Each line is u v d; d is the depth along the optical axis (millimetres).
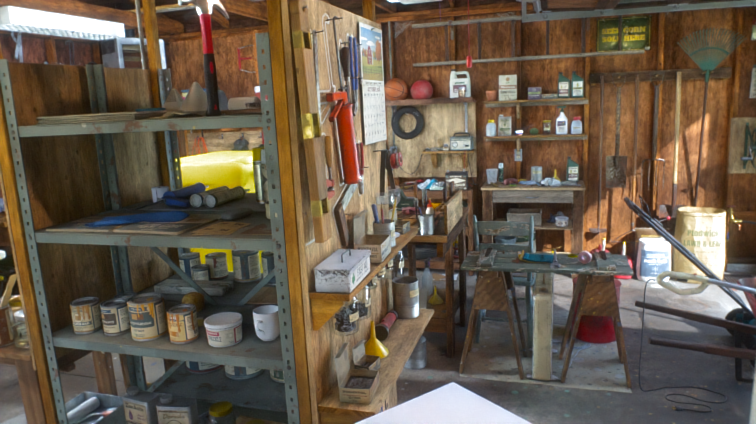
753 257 5118
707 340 3703
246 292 2214
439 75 5604
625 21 5037
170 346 1733
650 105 5116
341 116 1655
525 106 5430
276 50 1409
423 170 5738
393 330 2087
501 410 1423
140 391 1935
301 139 1466
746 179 5009
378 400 1599
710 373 3269
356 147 1857
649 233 5019
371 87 1987
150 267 2426
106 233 1711
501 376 3371
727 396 3012
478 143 5628
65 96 1982
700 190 5136
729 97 4921
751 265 5023
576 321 3160
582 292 3148
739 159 4900
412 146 5721
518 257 3338
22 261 1799
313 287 1553
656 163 5051
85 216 2079
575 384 3231
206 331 1726
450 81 5317
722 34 4840
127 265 2176
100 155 2081
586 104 5189
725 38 4840
